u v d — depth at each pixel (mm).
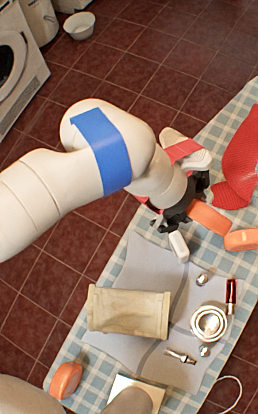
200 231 915
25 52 1707
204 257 897
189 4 2250
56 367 829
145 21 2207
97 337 849
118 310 711
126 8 2253
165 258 898
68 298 1741
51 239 1823
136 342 845
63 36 2199
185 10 2231
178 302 869
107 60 2118
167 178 461
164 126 1978
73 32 2199
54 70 2114
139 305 715
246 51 2117
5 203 286
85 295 1744
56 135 1983
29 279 1768
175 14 2220
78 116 347
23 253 1805
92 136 328
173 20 2203
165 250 903
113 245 1808
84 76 2089
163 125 1980
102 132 331
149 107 2013
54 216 321
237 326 851
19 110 1987
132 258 899
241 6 2243
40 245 1815
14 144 1978
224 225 695
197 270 888
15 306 1731
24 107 2019
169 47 2134
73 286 1757
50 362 1654
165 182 461
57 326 1704
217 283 879
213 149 974
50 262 1791
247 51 2117
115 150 330
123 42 2157
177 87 2047
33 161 309
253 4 2250
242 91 1024
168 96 2031
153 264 895
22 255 1803
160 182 452
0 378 322
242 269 887
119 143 330
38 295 1746
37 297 1743
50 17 1922
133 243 909
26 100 2001
